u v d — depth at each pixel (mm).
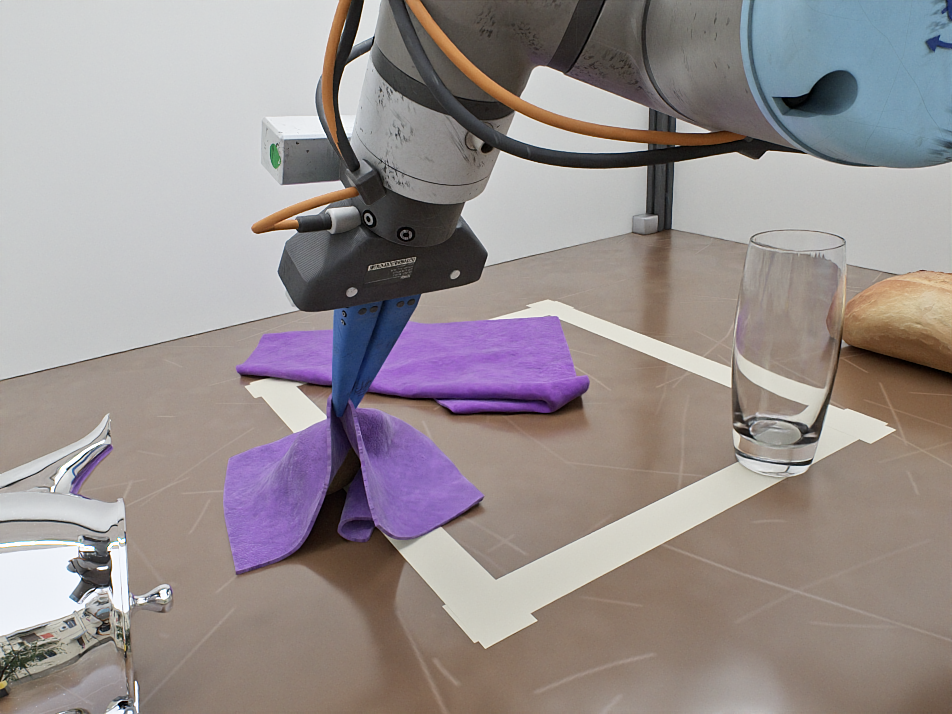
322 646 366
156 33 709
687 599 381
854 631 354
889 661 336
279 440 549
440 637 367
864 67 135
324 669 352
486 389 593
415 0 242
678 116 261
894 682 325
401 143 283
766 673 334
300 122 347
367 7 813
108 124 709
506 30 250
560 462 516
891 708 312
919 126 139
